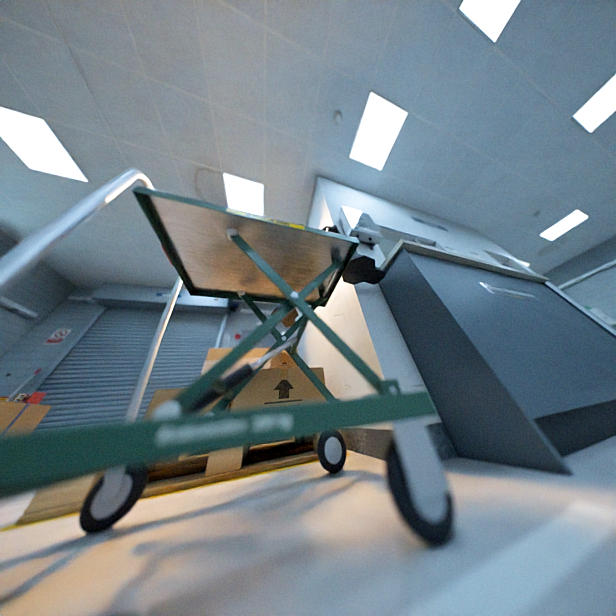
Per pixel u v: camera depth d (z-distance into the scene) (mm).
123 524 401
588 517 238
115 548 313
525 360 591
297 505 382
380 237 1301
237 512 386
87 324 3024
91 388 2563
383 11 1394
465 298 754
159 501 516
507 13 1458
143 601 203
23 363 2544
